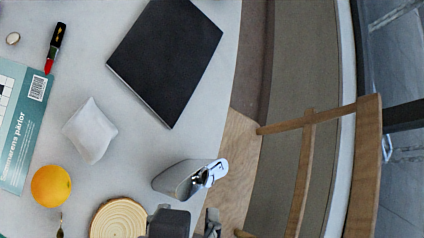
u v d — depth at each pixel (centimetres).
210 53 42.2
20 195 41.6
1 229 40.6
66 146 43.3
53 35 48.3
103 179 40.5
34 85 47.1
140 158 40.4
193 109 41.0
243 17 114.1
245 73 105.6
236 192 56.7
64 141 43.6
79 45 48.3
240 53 109.1
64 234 38.8
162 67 43.3
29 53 49.5
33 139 44.2
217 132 38.8
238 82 105.3
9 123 45.7
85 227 38.6
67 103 45.5
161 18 46.0
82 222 38.9
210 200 58.2
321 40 60.6
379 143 17.7
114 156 41.4
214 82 41.5
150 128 41.6
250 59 107.0
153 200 37.8
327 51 56.0
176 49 43.8
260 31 109.7
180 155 39.1
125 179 39.9
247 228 73.7
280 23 94.9
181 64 42.8
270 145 80.1
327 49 56.1
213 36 43.0
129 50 45.3
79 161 42.2
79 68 47.0
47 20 50.9
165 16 46.0
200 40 43.4
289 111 73.4
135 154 40.8
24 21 51.7
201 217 57.2
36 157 43.6
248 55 107.8
